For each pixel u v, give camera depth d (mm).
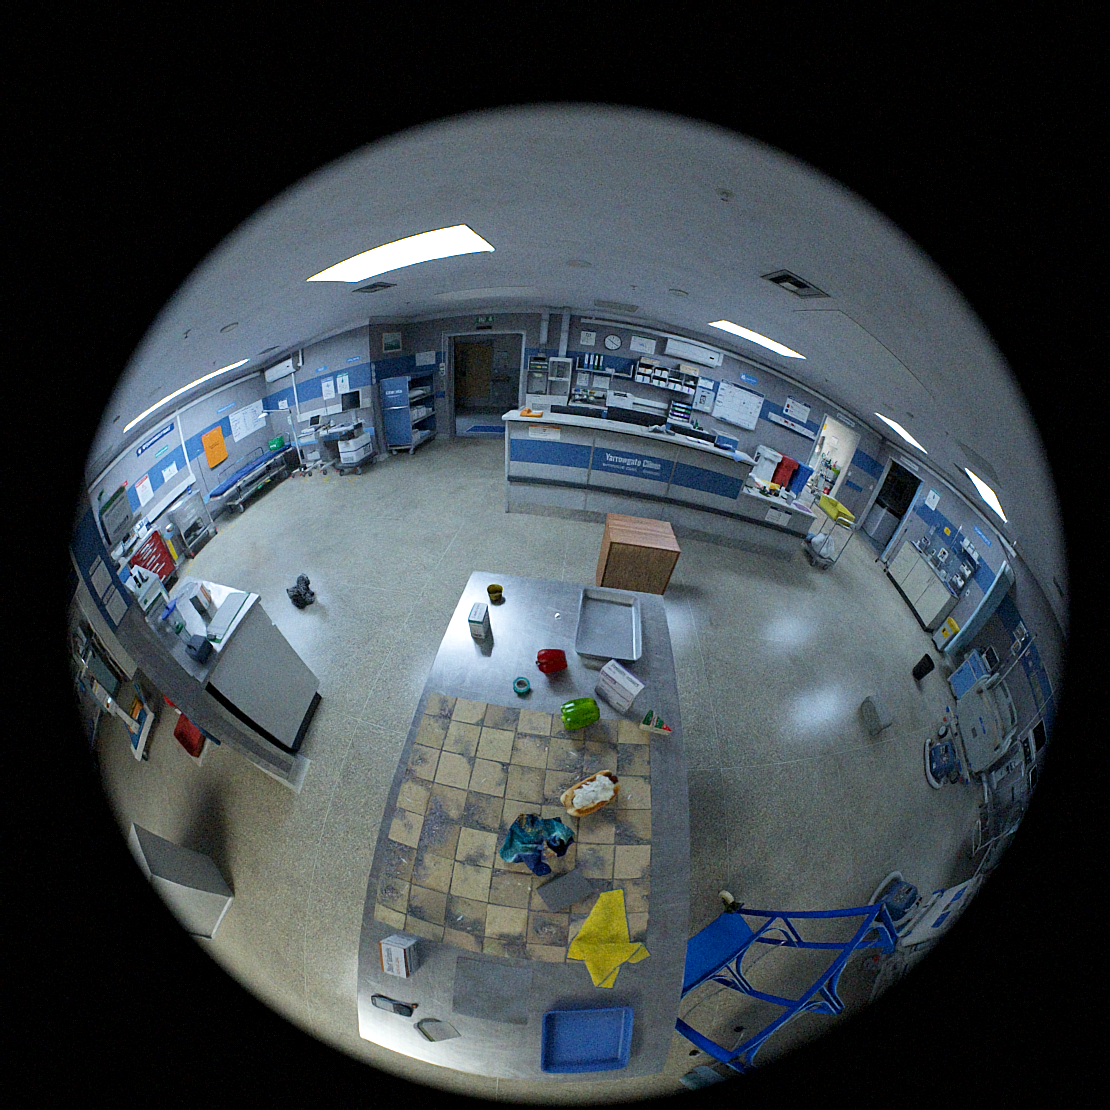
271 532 2787
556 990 299
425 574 2484
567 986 310
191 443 1750
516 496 3140
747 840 1220
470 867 526
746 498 2854
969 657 1640
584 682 939
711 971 484
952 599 2228
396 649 1929
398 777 655
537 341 3980
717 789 1463
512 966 345
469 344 6468
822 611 2735
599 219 667
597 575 2550
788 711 1849
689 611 2492
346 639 1914
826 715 1815
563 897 490
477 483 3809
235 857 577
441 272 1441
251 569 2280
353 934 619
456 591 2381
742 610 2579
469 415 6918
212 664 693
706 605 2569
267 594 2078
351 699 1608
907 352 531
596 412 2720
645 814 663
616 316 3537
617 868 558
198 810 609
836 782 1406
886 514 4573
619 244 961
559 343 3995
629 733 829
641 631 1057
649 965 353
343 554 2579
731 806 1382
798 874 993
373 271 1001
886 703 1871
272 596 2073
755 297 1199
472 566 2612
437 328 3709
